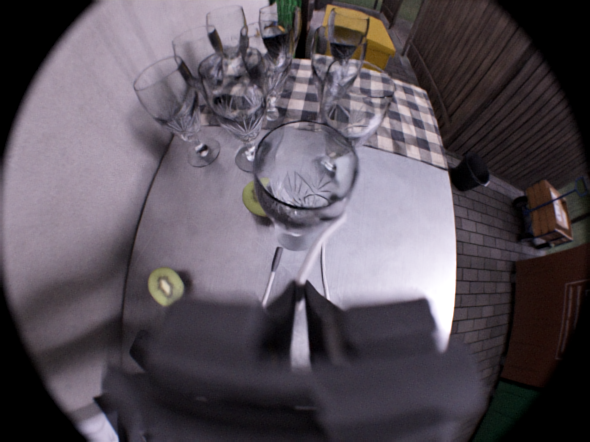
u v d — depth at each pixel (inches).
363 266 11.75
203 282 11.20
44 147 3.97
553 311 21.21
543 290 27.90
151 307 10.53
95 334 7.98
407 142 14.45
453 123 43.55
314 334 2.88
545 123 22.41
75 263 7.09
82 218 7.59
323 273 11.34
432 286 11.44
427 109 15.79
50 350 3.73
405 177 13.54
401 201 13.00
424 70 55.98
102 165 8.57
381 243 12.16
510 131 34.07
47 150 4.22
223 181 12.98
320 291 11.31
